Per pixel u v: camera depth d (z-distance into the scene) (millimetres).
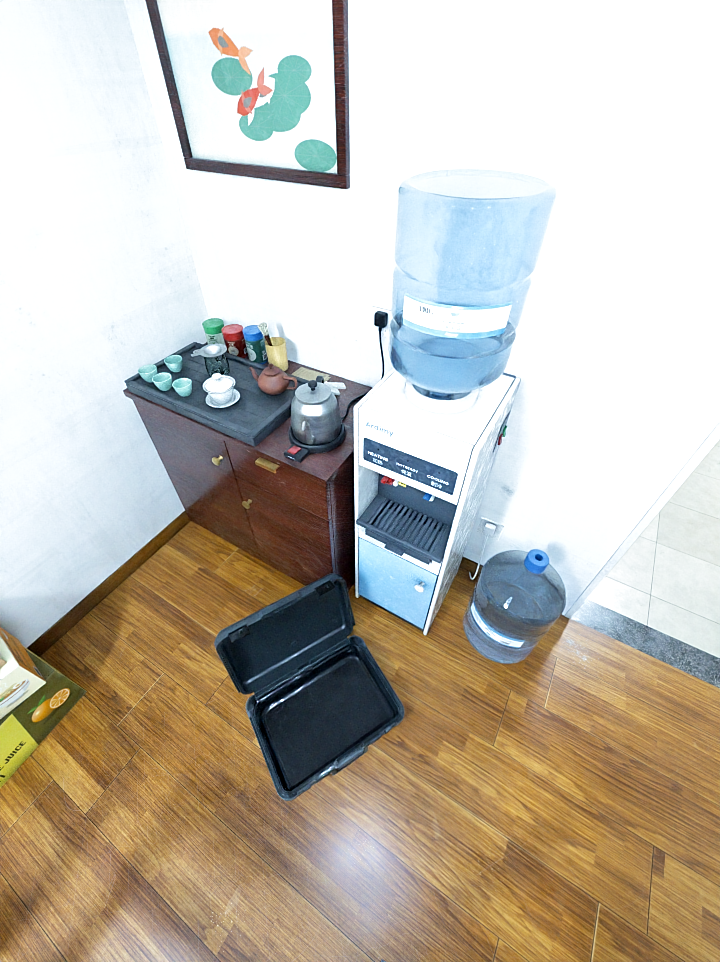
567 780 1234
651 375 924
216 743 1309
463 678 1438
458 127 829
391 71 829
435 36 763
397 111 865
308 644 1464
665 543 1826
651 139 702
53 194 1041
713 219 722
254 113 1014
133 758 1283
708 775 1239
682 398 920
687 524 1899
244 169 1109
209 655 1502
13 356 1095
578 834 1148
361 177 985
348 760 1212
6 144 933
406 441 946
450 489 968
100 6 985
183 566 1767
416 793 1215
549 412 1107
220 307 1528
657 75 656
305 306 1316
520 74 736
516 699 1390
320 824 1168
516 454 1247
